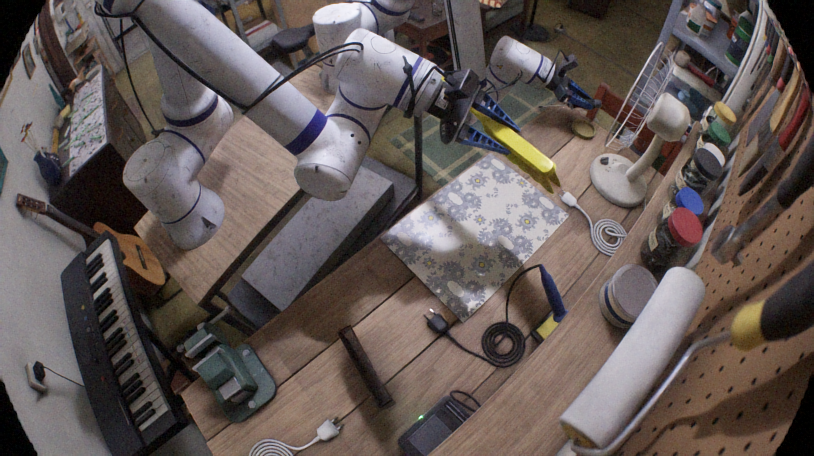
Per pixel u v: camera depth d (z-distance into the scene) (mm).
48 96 1377
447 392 664
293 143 538
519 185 898
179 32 378
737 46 626
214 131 844
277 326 741
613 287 445
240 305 1528
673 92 1127
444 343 714
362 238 1678
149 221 964
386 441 620
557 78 899
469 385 669
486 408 425
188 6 371
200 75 439
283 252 1542
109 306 843
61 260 1037
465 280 777
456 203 876
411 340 720
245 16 3333
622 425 208
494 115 600
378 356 705
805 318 70
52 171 1072
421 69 533
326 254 1530
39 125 1168
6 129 698
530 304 746
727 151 641
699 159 473
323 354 710
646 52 2799
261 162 1051
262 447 610
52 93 1367
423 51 1998
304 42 1528
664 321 235
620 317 441
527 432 405
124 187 1455
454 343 713
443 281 778
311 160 545
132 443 631
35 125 1107
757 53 427
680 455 147
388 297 770
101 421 647
